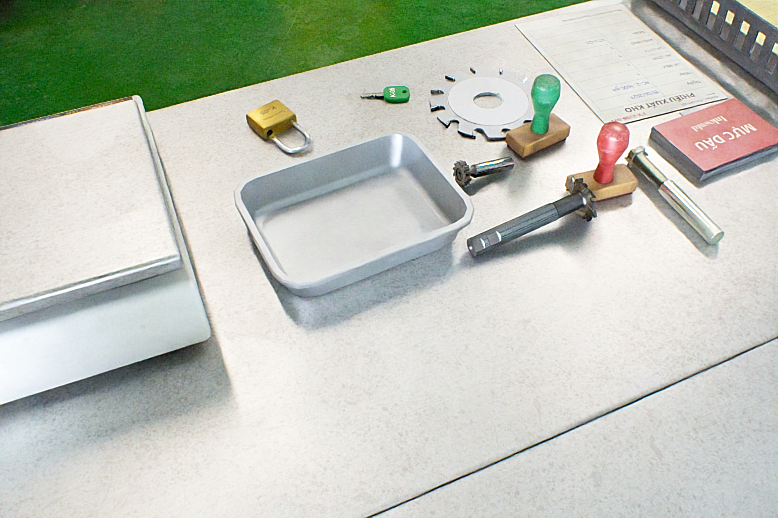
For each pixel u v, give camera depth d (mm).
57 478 499
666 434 519
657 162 715
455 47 852
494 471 502
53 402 539
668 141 718
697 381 549
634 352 566
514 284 613
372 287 611
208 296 606
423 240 599
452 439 518
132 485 496
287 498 489
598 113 765
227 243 646
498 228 629
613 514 481
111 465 505
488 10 2798
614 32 870
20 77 2523
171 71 2537
